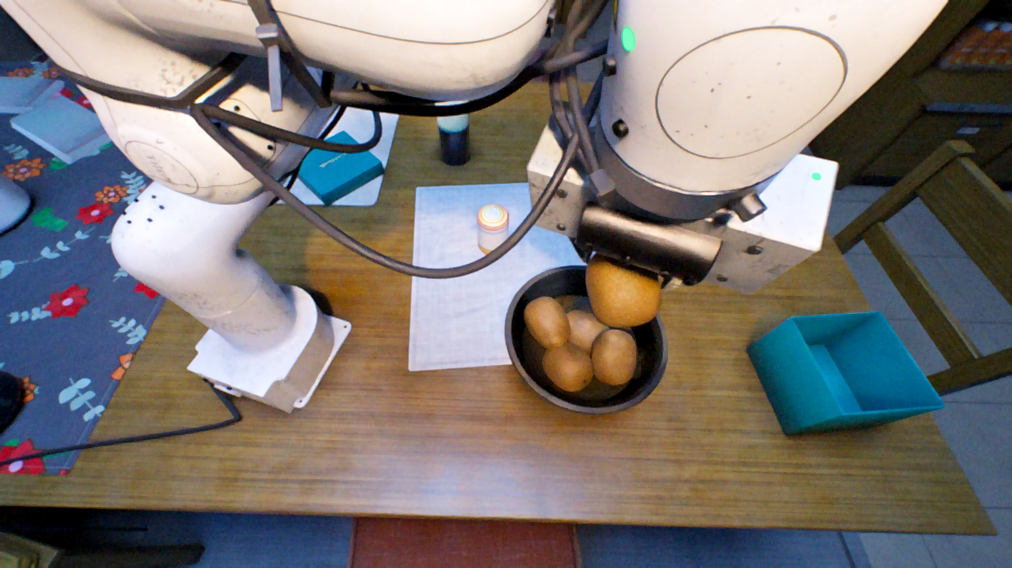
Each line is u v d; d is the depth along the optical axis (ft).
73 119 2.613
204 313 1.243
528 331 1.733
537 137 2.682
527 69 0.523
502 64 0.375
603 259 0.974
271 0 0.356
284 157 0.698
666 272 0.658
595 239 0.682
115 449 1.567
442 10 0.322
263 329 1.429
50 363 1.749
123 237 1.001
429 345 1.835
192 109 0.521
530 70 0.524
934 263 5.317
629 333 1.722
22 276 1.991
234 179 0.633
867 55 0.291
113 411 1.646
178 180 0.625
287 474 1.532
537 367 1.675
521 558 2.134
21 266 2.024
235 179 0.634
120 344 1.805
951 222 2.423
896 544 3.561
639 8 0.322
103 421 1.624
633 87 0.383
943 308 2.489
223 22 0.397
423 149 2.590
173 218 1.044
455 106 0.627
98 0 0.408
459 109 0.630
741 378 1.783
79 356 1.770
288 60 0.389
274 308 1.436
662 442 1.626
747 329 1.919
